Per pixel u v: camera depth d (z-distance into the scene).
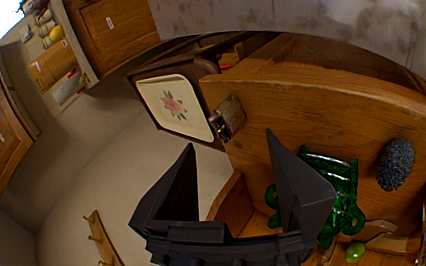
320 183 0.066
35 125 0.685
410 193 0.078
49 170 0.831
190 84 0.457
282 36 0.364
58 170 0.905
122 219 0.612
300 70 0.175
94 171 1.011
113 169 0.940
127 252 0.475
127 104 1.347
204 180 0.658
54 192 0.868
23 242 0.377
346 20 0.085
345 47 0.208
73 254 0.474
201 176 0.679
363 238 0.196
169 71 0.521
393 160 0.071
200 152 0.795
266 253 0.052
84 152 1.097
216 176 0.654
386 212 0.123
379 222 0.142
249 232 0.410
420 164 0.059
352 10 0.073
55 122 0.845
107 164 1.015
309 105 0.137
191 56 0.383
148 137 1.084
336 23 0.095
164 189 0.096
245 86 0.172
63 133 0.918
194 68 0.441
